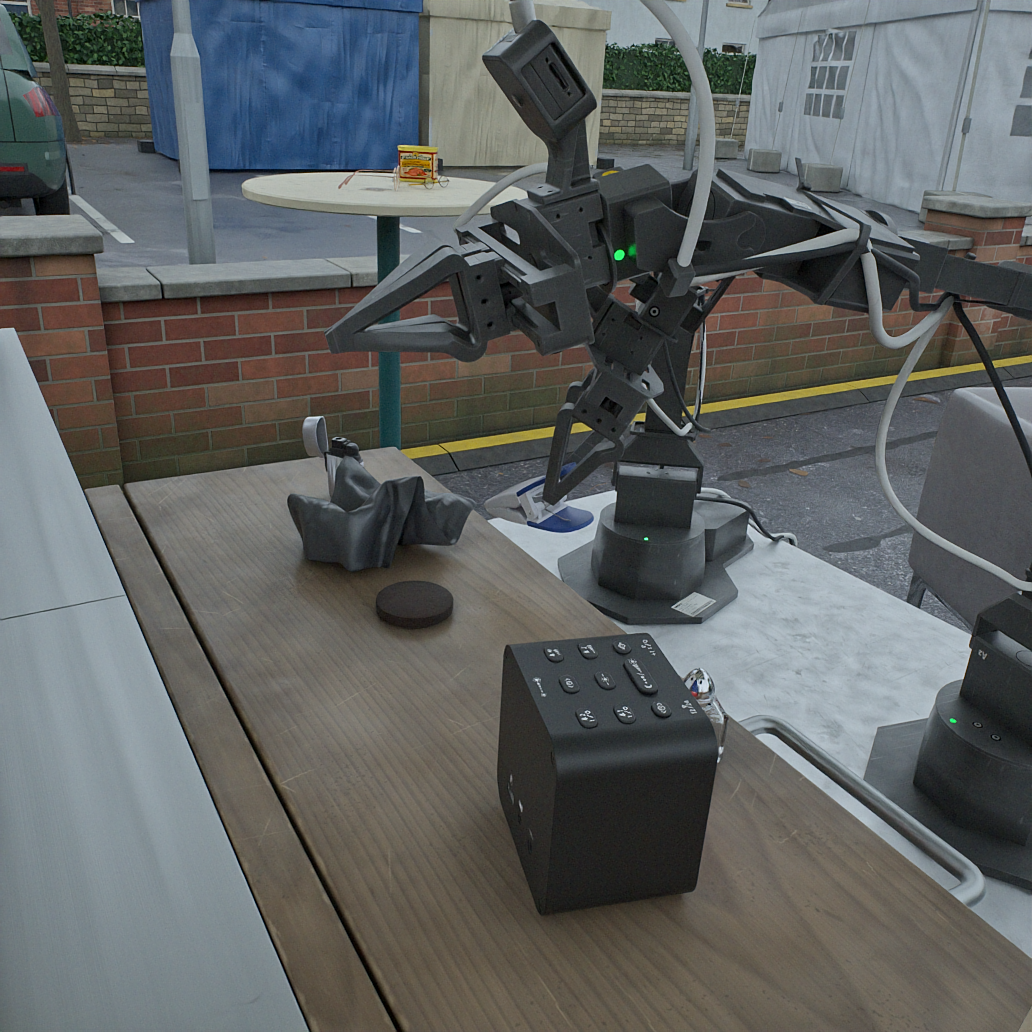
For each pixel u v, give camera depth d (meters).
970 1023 0.420
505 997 0.419
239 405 3.193
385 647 0.669
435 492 0.848
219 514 0.853
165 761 0.549
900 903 0.481
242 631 0.678
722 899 0.477
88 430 2.928
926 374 4.749
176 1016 0.403
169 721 0.582
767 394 4.423
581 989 0.425
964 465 2.006
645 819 0.439
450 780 0.546
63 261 2.722
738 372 4.279
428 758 0.563
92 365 2.864
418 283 0.464
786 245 0.509
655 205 0.467
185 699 0.603
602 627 0.710
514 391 3.720
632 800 0.433
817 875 0.495
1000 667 0.791
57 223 2.830
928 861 0.765
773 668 1.010
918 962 0.448
